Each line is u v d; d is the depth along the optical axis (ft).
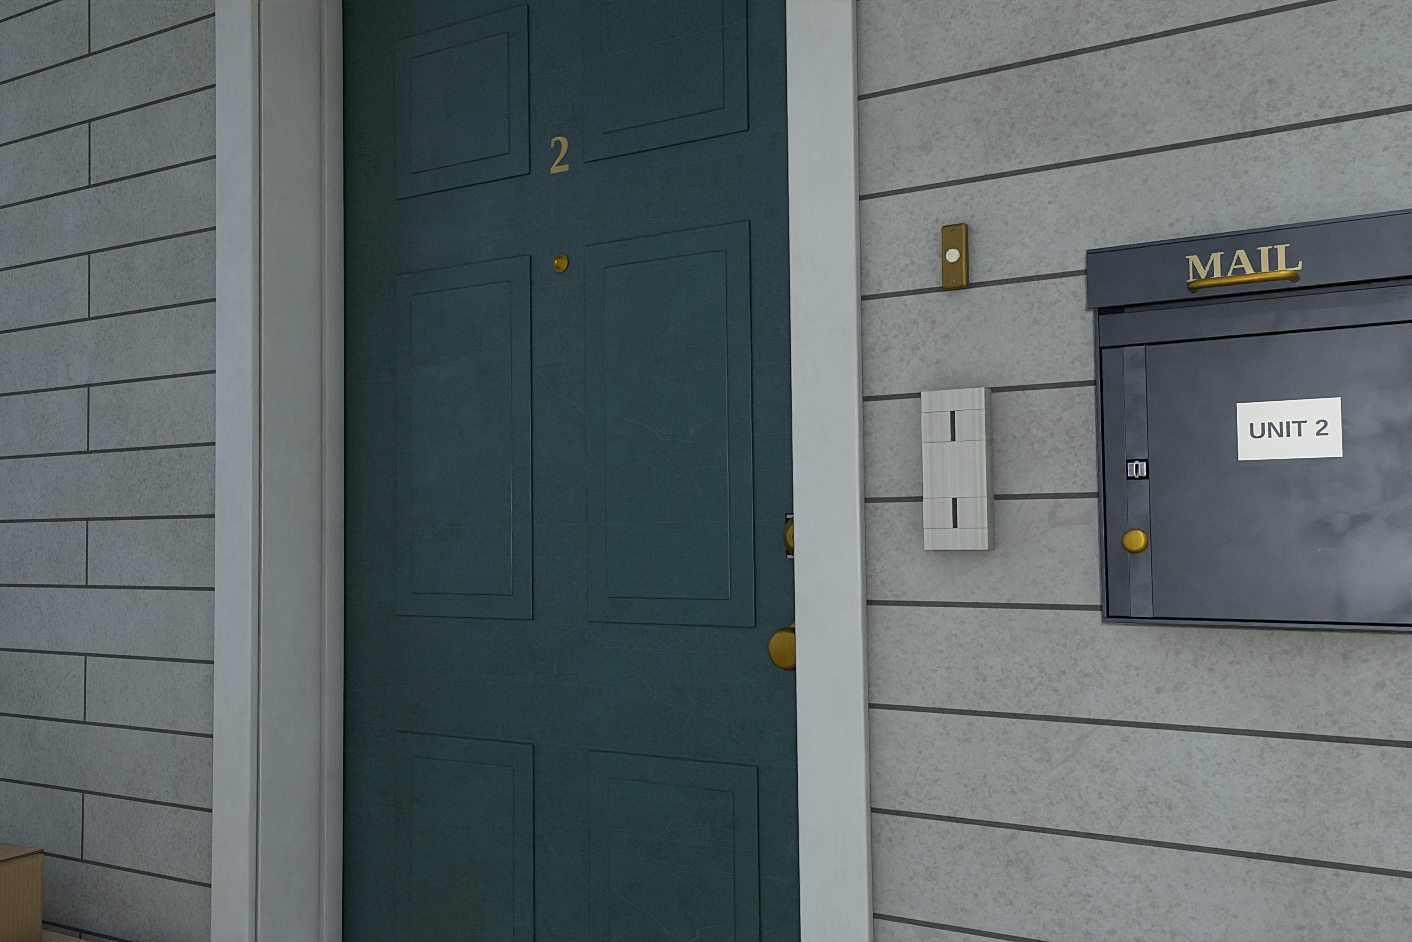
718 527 5.539
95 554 7.053
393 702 6.539
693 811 5.559
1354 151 3.859
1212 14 4.083
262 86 6.460
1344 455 3.521
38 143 7.453
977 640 4.415
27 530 7.392
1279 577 3.595
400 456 6.555
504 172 6.250
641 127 5.830
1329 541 3.533
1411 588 3.429
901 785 4.544
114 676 6.928
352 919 6.636
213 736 6.404
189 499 6.654
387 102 6.699
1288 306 3.607
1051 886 4.257
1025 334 4.362
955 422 4.400
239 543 6.351
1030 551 4.328
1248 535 3.640
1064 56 4.325
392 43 6.693
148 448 6.843
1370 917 3.774
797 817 5.314
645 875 5.678
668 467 5.685
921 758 4.508
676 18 5.741
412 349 6.526
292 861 6.451
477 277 6.321
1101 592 4.201
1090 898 4.190
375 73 6.752
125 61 7.048
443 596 6.370
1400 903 3.735
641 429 5.768
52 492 7.279
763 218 5.493
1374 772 3.778
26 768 7.314
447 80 6.457
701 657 5.584
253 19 6.447
